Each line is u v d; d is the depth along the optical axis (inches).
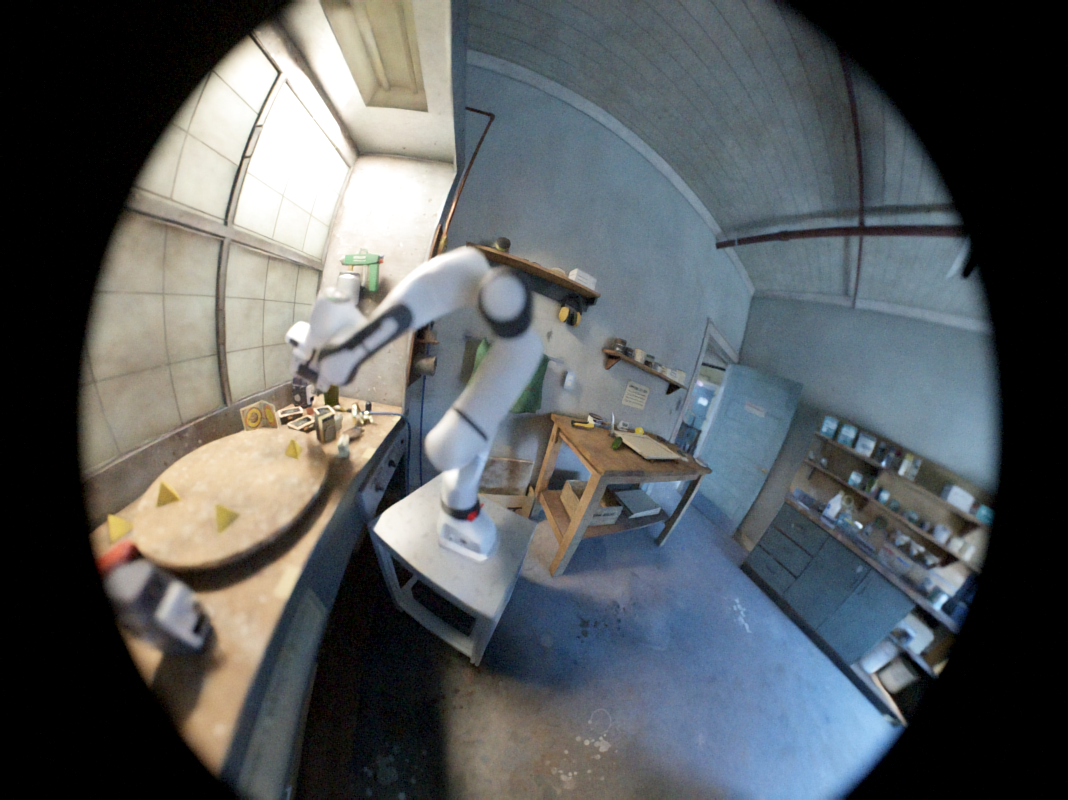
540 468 63.75
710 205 42.03
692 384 73.89
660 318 58.23
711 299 62.80
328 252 20.83
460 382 47.19
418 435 48.06
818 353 42.44
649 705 17.85
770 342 65.09
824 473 37.97
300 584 6.68
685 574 51.02
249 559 4.79
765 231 35.70
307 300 20.63
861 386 25.10
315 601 7.99
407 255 27.27
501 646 27.19
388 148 15.82
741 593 41.80
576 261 44.59
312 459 13.91
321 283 22.43
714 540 69.66
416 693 15.15
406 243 26.30
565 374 54.47
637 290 52.30
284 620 4.30
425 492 27.72
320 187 12.24
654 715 15.91
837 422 32.84
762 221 33.17
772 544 43.02
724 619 33.92
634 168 36.46
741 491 72.23
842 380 32.86
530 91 20.57
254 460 9.21
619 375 60.81
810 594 23.94
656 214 44.15
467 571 19.09
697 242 51.54
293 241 12.88
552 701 19.28
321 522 10.96
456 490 19.78
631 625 34.92
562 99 22.92
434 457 15.56
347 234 21.12
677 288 56.12
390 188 20.57
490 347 42.99
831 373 37.41
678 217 46.06
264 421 14.68
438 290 12.44
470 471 20.97
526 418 56.15
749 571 49.03
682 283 56.00
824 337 38.87
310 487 11.40
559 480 68.13
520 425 56.33
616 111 24.06
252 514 6.19
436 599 25.06
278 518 7.56
